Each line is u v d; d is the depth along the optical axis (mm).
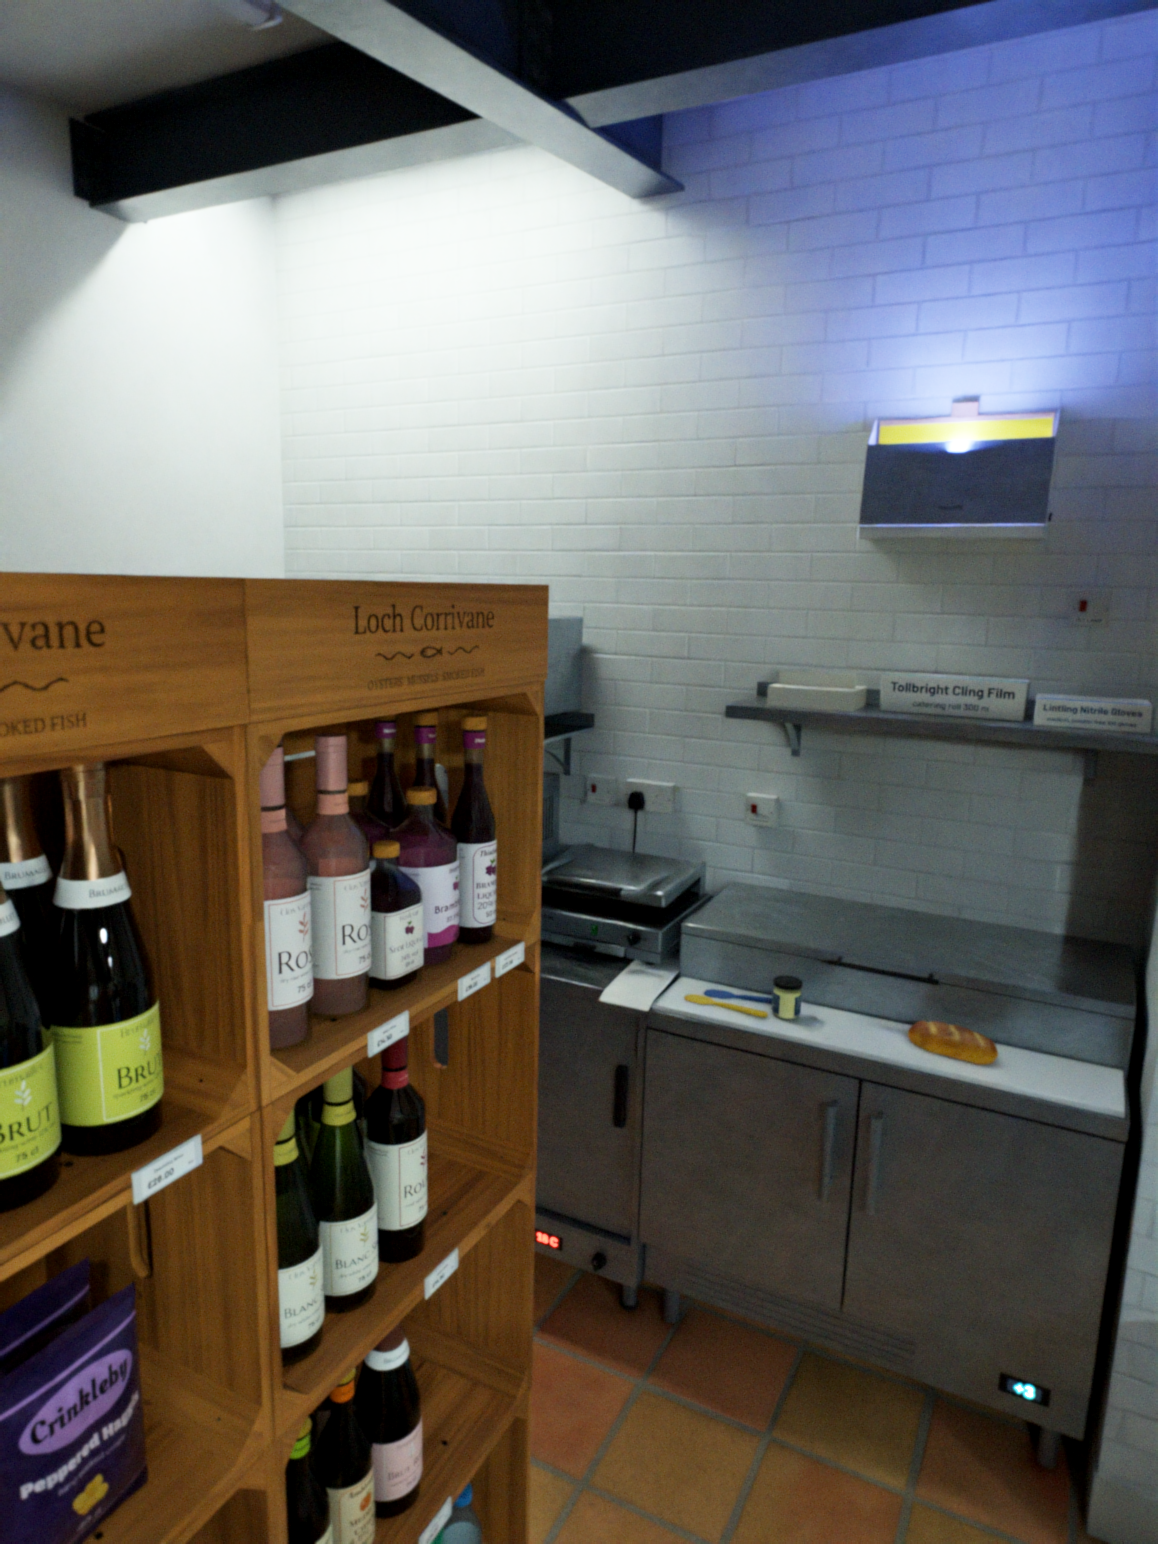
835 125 2436
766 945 2376
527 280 2879
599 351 2811
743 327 2615
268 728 851
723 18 1924
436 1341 1512
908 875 2640
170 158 2616
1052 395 2312
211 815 847
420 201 3000
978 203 2321
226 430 3187
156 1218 972
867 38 1781
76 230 2668
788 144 2493
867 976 2277
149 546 2978
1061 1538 1984
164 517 3014
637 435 2798
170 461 3011
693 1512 2020
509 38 1977
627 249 2727
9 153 2491
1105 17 1699
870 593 2572
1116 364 2245
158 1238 976
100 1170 775
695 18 1948
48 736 667
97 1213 750
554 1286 2662
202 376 3082
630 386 2785
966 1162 2038
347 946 1036
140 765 878
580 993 2411
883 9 1795
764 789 2788
